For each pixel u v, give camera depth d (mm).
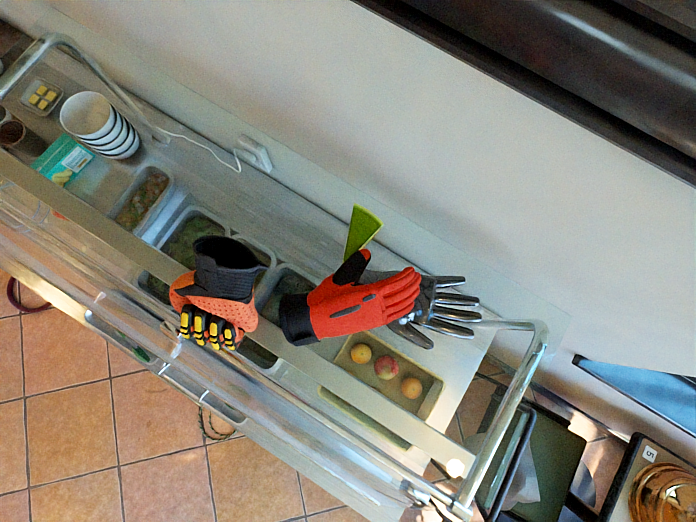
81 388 1744
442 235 721
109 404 1733
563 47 242
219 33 518
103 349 1782
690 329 510
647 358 689
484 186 483
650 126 258
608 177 350
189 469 1687
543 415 1339
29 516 1632
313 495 1679
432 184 559
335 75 451
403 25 303
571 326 766
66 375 1754
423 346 535
